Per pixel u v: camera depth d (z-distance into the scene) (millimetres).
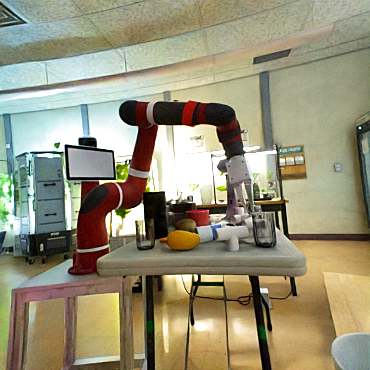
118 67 3984
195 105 934
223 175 4663
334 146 4267
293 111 4425
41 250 4134
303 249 3698
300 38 2986
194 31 3274
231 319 1864
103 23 3051
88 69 4009
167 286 2571
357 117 4215
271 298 2165
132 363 990
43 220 4172
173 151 4859
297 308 1990
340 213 4218
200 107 930
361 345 903
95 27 3107
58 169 4282
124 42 3396
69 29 3138
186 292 2384
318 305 2034
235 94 4662
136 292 2488
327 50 4122
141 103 1018
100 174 1222
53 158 4274
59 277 1081
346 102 4256
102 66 3938
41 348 1782
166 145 4943
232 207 1387
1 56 3669
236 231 756
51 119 5559
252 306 2039
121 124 5184
